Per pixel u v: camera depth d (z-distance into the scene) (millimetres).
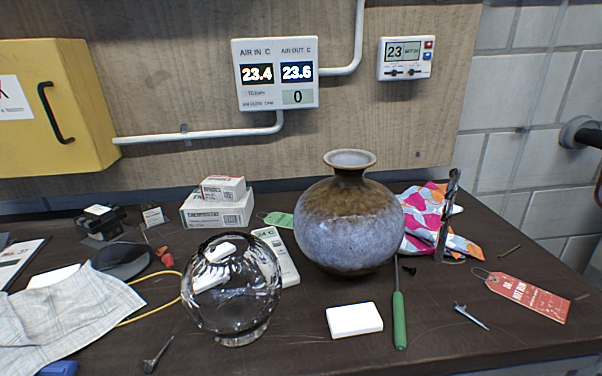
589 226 998
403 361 355
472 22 625
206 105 640
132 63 590
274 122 672
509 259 511
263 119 666
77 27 554
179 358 369
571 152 863
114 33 565
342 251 400
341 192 425
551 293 438
